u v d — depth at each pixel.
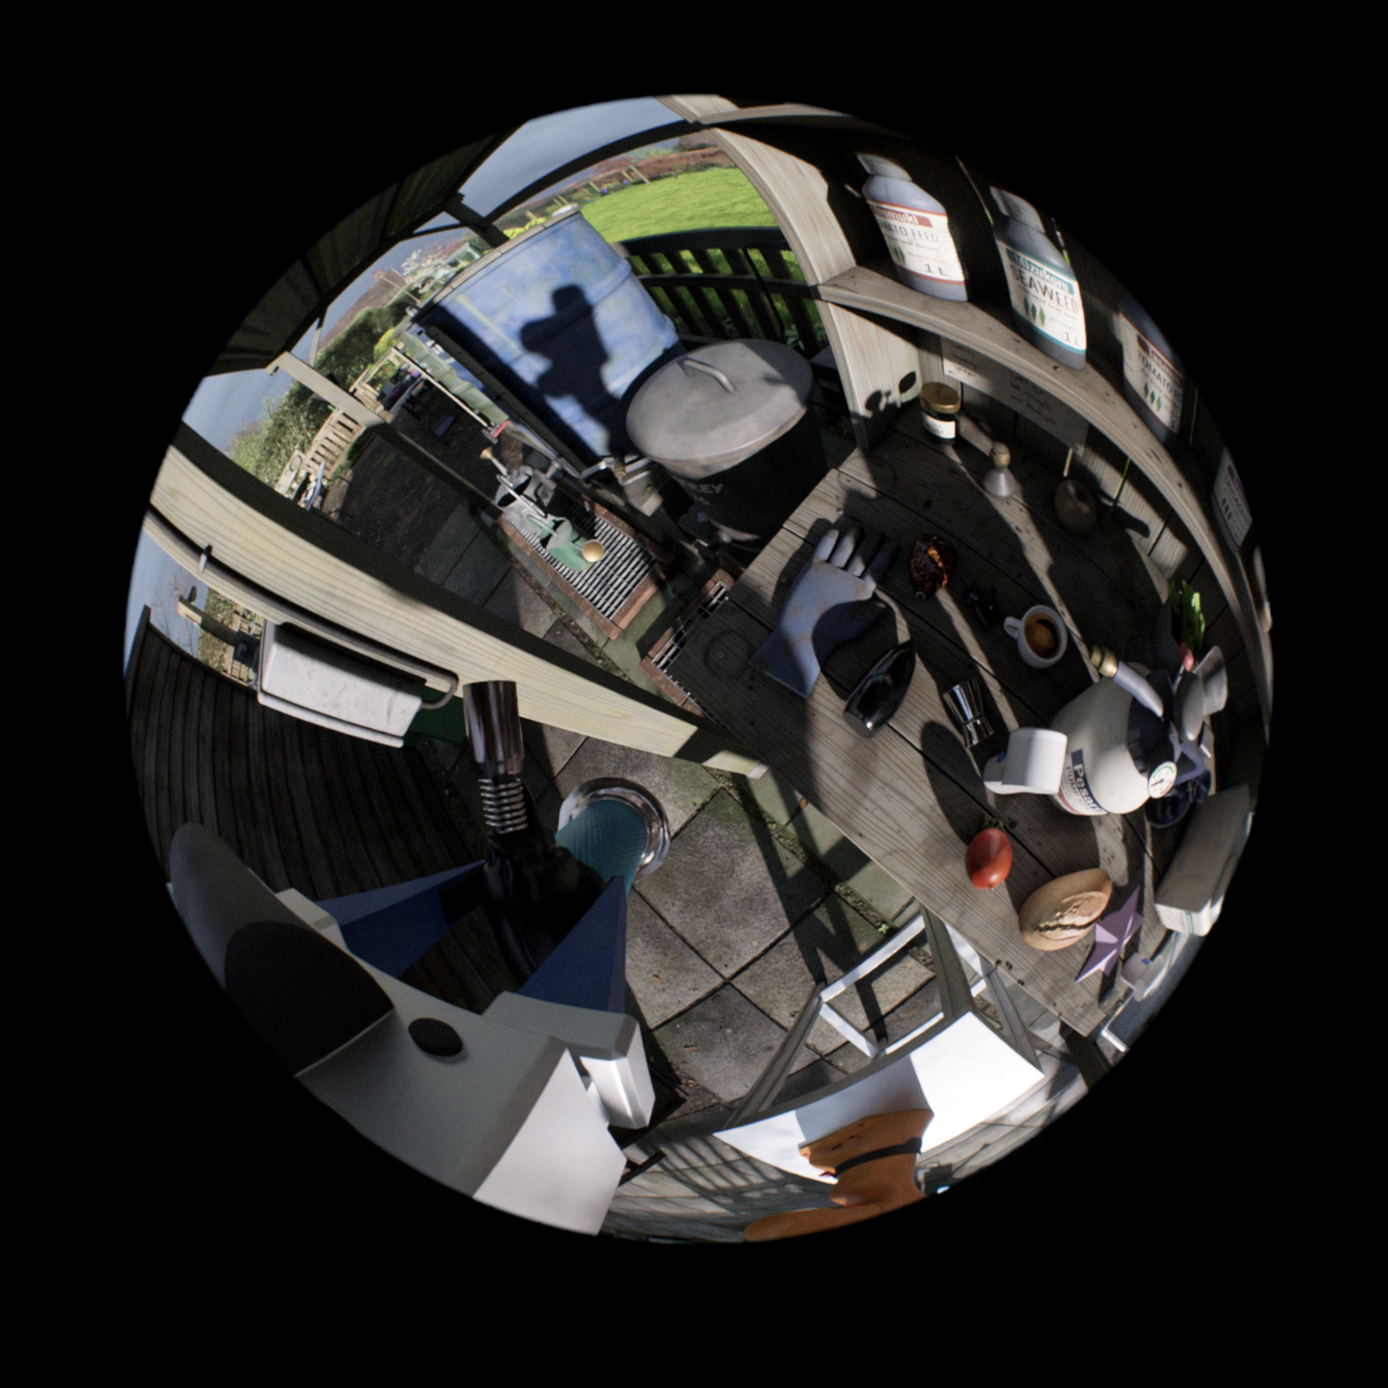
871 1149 0.191
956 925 0.386
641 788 0.243
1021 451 0.486
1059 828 0.363
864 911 1.154
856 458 0.591
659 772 1.525
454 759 1.939
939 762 0.454
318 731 1.435
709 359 0.798
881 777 0.476
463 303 0.600
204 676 0.726
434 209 0.448
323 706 0.277
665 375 0.835
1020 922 0.329
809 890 1.236
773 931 1.235
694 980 1.268
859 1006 1.041
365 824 1.326
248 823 0.682
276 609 0.212
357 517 3.724
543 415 1.055
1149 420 0.120
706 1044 1.165
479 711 0.102
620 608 1.710
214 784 0.570
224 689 0.869
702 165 6.915
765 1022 1.131
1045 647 0.391
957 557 0.501
